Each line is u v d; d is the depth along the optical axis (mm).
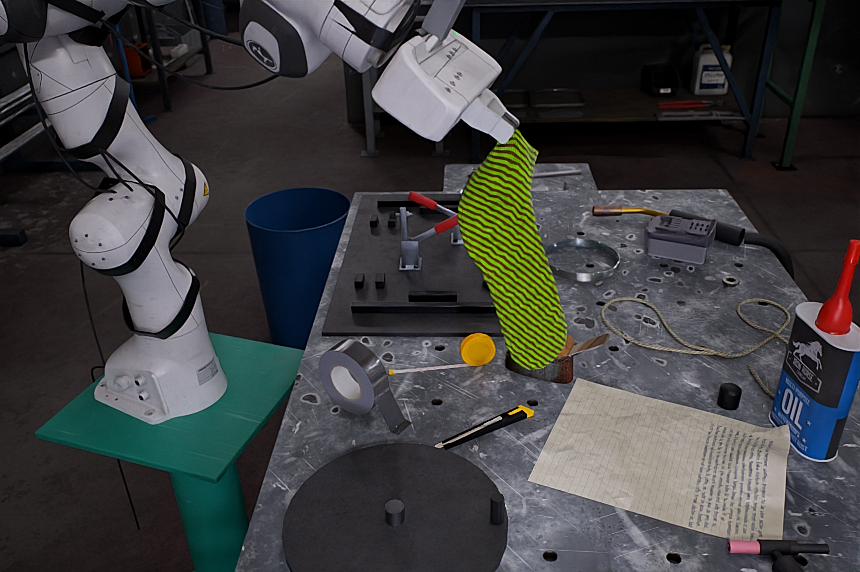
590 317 1230
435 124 637
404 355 1154
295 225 2694
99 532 1987
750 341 1160
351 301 1278
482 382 1091
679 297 1275
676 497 892
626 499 891
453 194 1651
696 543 834
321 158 4296
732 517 863
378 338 1195
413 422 1021
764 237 1395
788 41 4455
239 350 1424
